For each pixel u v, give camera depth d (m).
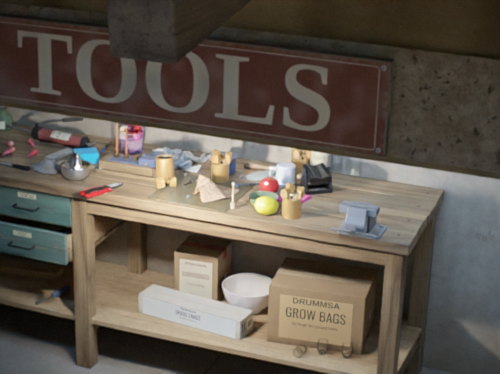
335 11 1.556
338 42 1.562
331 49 1.568
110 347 5.413
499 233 4.989
